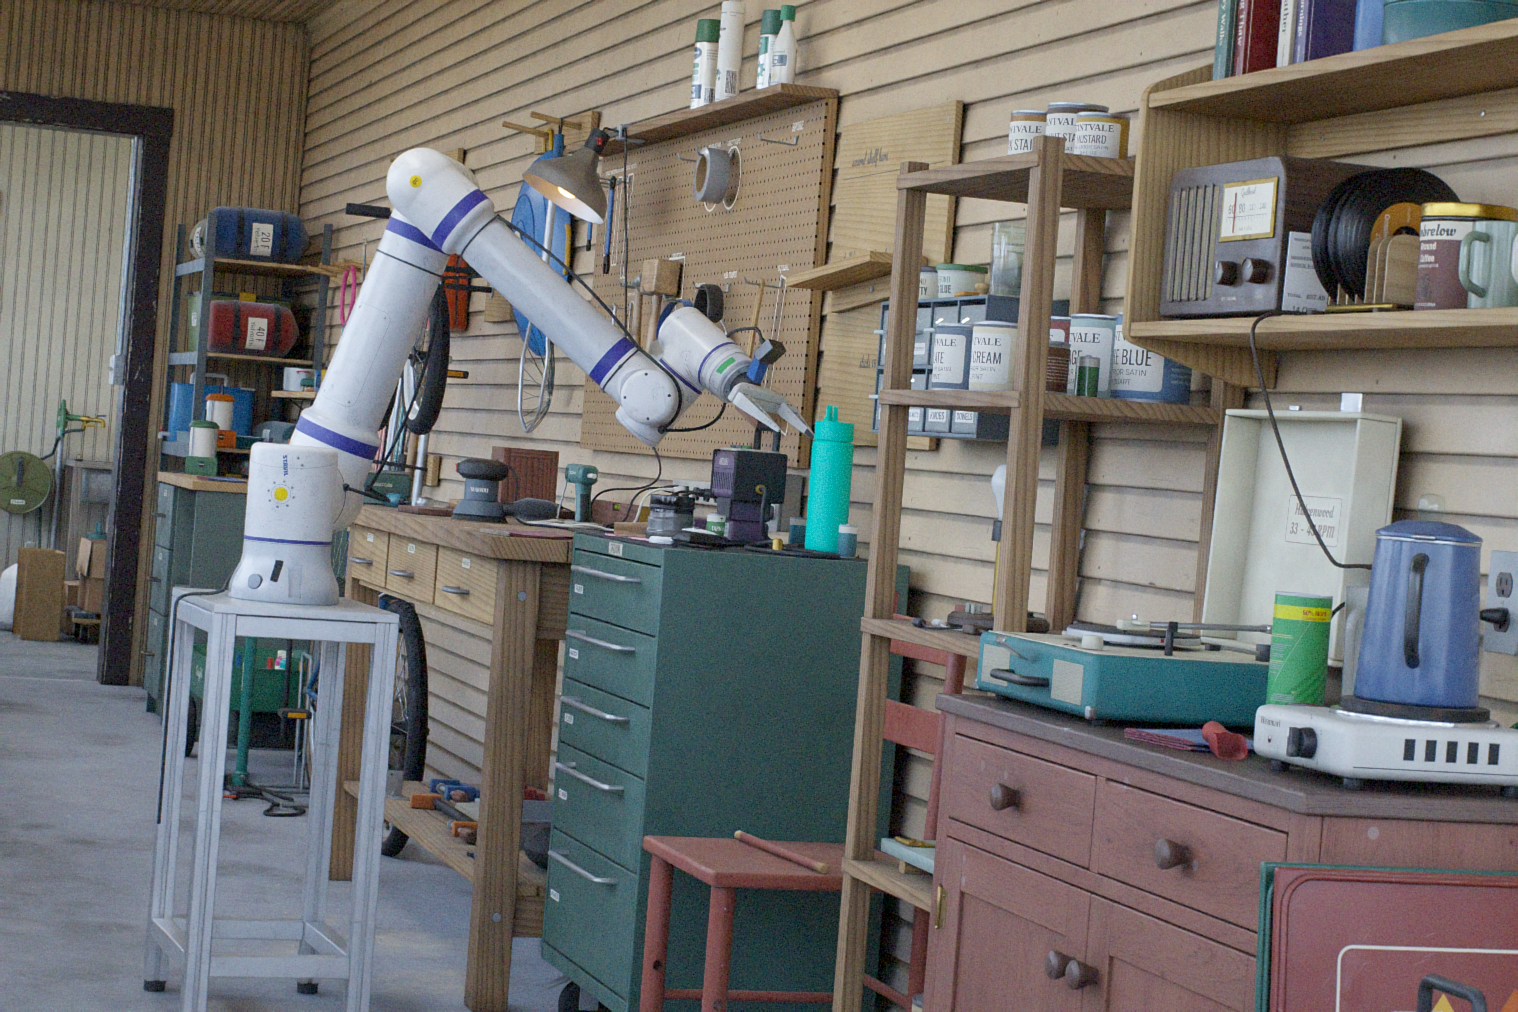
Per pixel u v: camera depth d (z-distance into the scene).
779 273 6.182
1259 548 4.097
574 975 5.567
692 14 7.035
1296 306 3.751
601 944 5.412
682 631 5.226
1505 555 3.490
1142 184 4.089
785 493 6.014
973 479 5.199
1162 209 4.099
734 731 5.260
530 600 5.886
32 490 16.295
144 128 12.058
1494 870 3.117
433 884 7.490
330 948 5.707
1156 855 3.323
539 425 8.160
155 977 5.831
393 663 5.548
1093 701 3.682
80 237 16.521
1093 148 4.283
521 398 7.958
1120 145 4.289
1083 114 4.295
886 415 4.630
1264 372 4.152
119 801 8.584
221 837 8.016
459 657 8.901
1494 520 3.623
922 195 4.629
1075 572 4.725
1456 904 3.062
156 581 10.882
